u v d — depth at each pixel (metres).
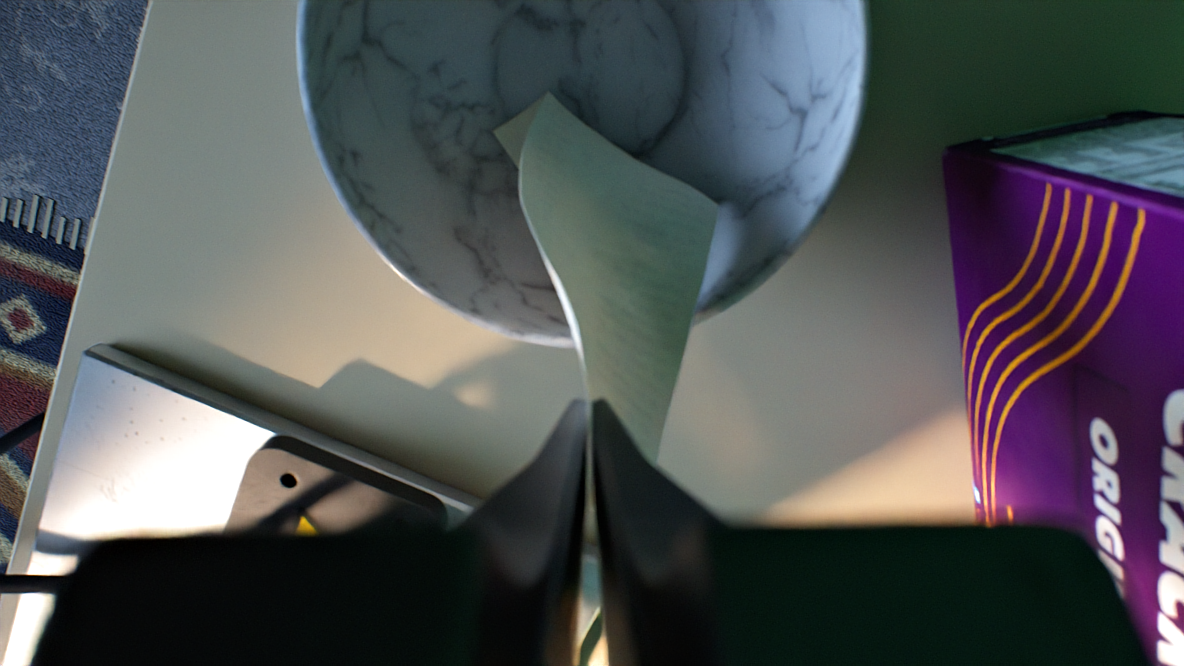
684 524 0.087
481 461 0.289
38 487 0.297
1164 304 0.149
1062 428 0.196
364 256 0.265
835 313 0.268
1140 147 0.193
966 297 0.242
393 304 0.270
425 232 0.217
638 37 0.237
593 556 0.292
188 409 0.273
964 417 0.280
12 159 0.969
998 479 0.245
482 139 0.238
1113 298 0.165
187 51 0.244
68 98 0.943
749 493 0.292
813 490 0.291
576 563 0.111
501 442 0.287
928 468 0.287
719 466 0.288
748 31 0.219
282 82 0.247
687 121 0.238
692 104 0.237
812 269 0.263
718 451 0.286
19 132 0.958
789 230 0.199
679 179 0.238
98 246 0.265
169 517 0.287
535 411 0.282
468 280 0.215
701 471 0.289
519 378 0.278
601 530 0.117
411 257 0.204
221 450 0.278
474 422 0.284
